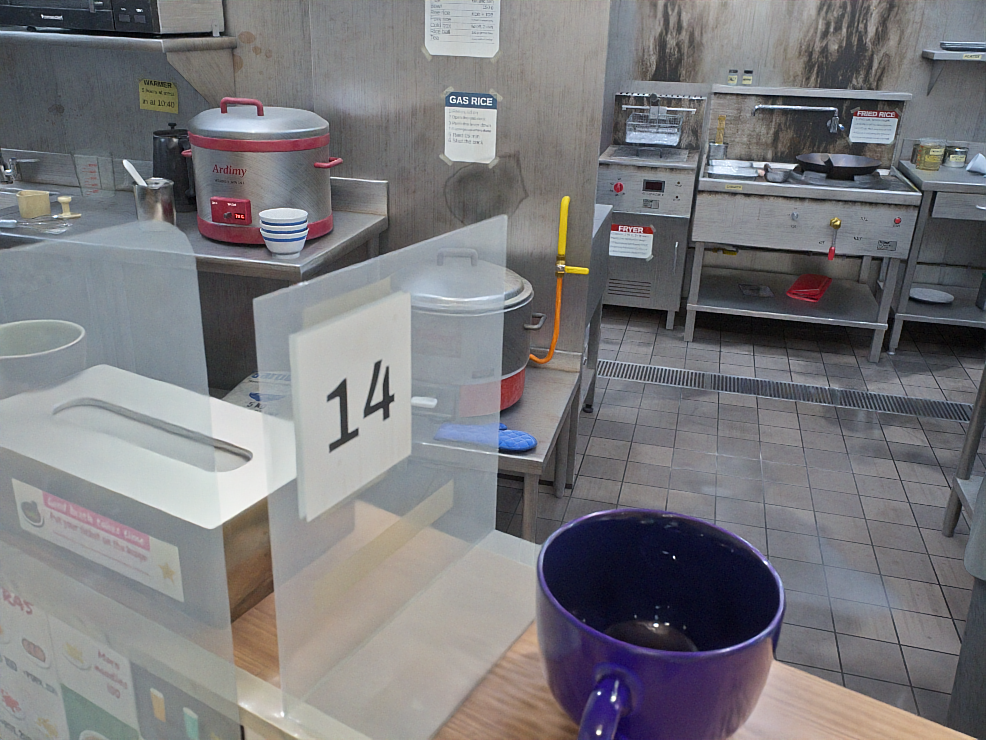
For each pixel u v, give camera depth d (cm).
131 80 270.2
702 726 39.8
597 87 236.9
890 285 384.0
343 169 263.5
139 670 50.3
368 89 252.7
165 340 302.3
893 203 368.3
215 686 47.1
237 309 290.6
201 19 243.7
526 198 252.7
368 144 258.7
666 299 422.2
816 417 341.2
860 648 217.5
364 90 253.1
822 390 366.0
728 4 424.3
